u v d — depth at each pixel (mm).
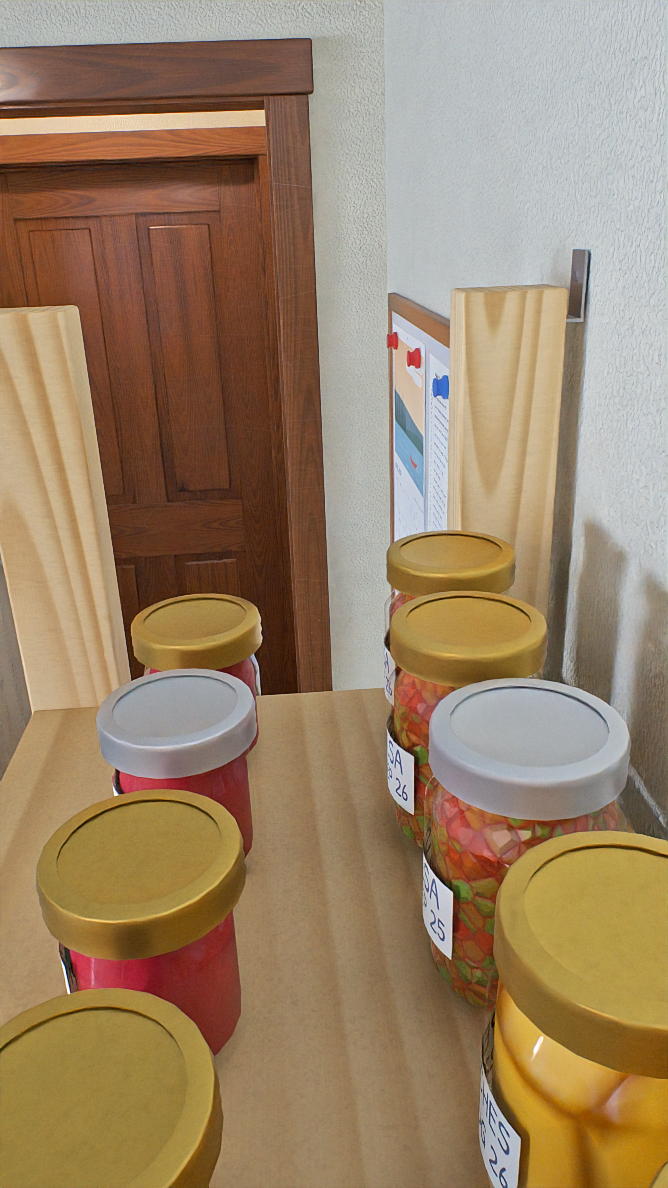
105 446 2768
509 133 671
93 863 315
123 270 2569
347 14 1265
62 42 1255
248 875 441
